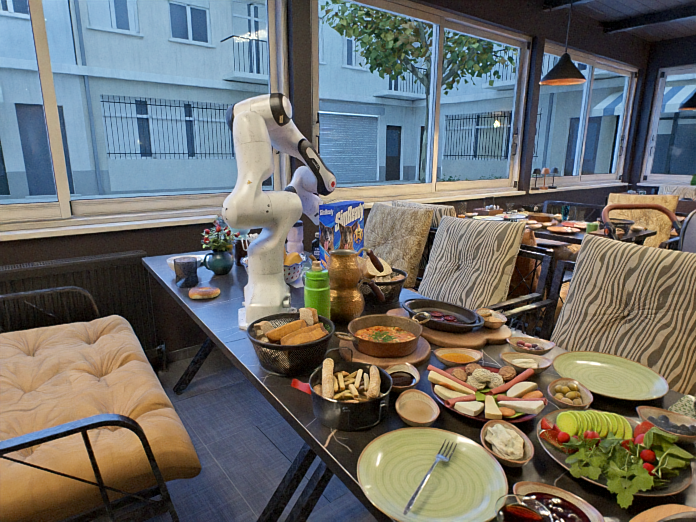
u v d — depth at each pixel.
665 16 4.618
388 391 0.853
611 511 0.654
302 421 0.866
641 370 1.043
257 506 1.618
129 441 1.215
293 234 1.936
